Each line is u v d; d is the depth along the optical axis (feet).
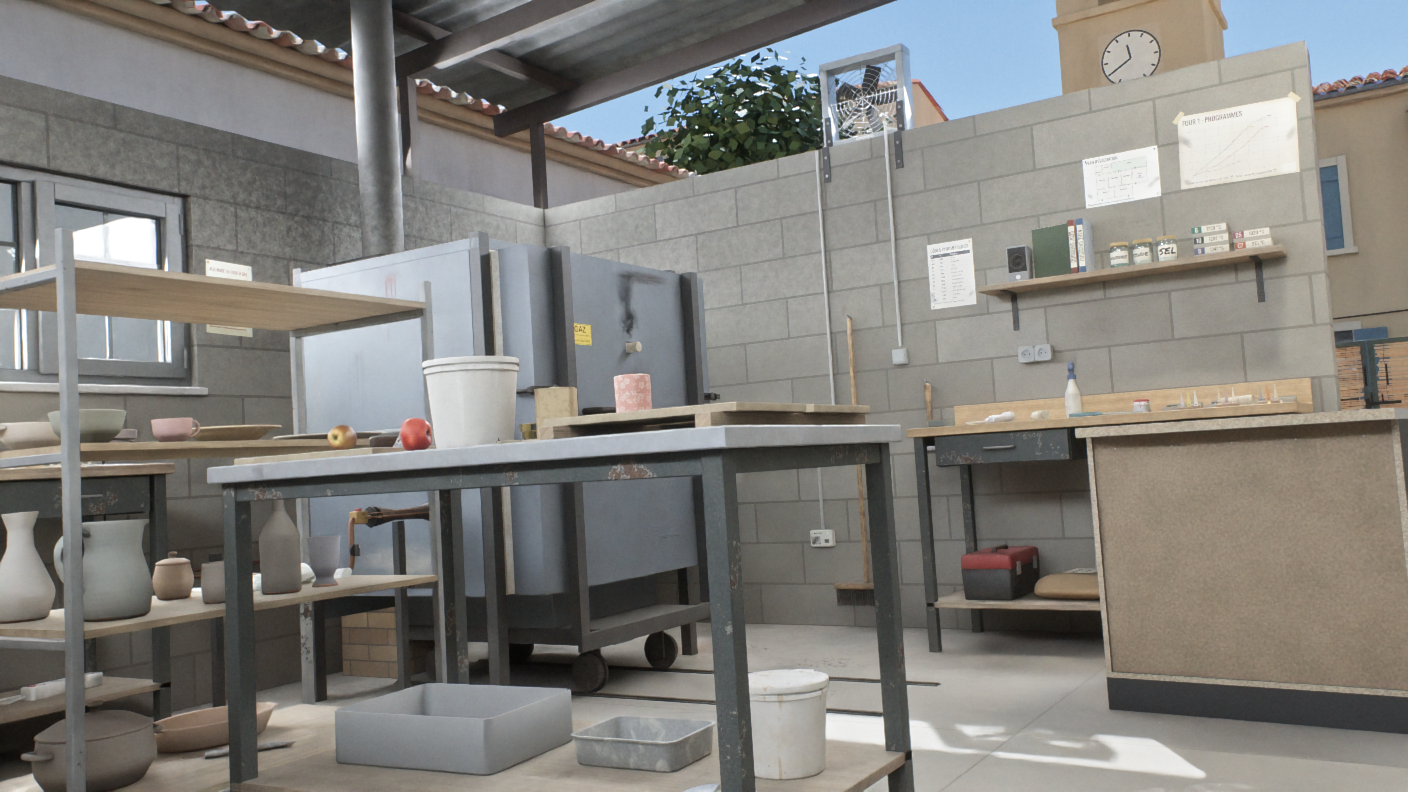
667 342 15.186
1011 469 16.626
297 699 14.631
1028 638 15.857
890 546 7.510
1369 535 10.180
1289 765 9.220
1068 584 14.584
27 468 11.524
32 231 13.573
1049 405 16.267
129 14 26.236
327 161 17.170
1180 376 15.455
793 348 18.543
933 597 15.190
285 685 15.744
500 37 17.956
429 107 33.543
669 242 19.868
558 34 19.746
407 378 13.638
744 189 19.093
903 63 17.854
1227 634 10.824
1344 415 10.007
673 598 19.669
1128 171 15.859
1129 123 15.874
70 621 7.439
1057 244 15.996
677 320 15.439
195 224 15.227
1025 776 9.262
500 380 7.118
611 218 20.542
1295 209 14.787
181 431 8.585
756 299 18.927
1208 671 10.915
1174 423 10.799
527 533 12.830
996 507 16.731
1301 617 10.474
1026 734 10.599
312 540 9.640
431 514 10.196
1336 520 10.325
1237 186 15.146
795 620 18.422
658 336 15.016
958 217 17.127
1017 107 16.698
